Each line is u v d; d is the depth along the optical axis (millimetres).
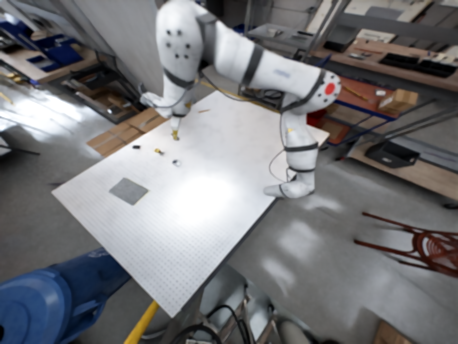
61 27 1233
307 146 316
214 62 211
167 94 267
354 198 1415
